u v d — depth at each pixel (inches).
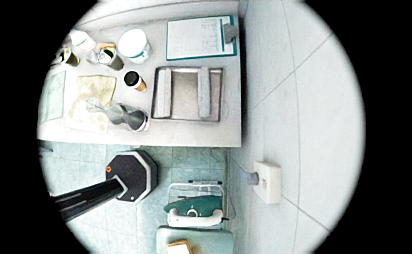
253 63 21.37
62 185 63.24
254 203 19.79
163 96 22.78
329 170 6.52
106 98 25.64
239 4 23.51
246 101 26.42
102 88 25.80
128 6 23.45
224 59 24.51
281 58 11.99
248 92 24.90
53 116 26.65
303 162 8.92
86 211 32.70
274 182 12.09
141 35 22.78
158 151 60.27
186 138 23.86
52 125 26.72
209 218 19.80
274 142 13.83
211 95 23.97
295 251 8.41
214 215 20.46
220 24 25.04
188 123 24.05
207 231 23.92
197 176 57.95
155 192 58.84
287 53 10.84
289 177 10.66
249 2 21.49
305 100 8.78
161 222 57.50
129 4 23.01
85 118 25.78
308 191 8.15
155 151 60.38
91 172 62.23
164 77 23.08
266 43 15.45
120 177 50.24
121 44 22.99
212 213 22.16
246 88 26.45
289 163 10.78
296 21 8.94
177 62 25.21
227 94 23.91
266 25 14.99
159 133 24.34
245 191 25.87
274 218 12.78
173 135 24.09
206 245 23.47
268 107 15.51
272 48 13.84
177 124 24.20
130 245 57.65
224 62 24.46
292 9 9.13
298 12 8.43
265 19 15.12
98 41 27.40
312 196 7.70
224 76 24.23
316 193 7.37
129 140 24.70
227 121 23.51
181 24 25.70
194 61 24.95
